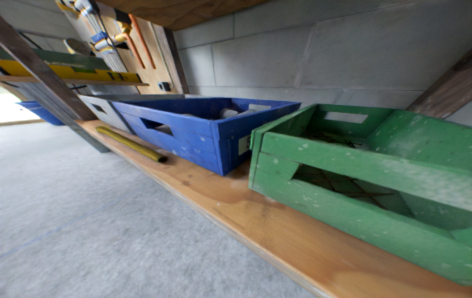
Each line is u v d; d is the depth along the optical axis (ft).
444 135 0.469
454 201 0.186
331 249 0.351
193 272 0.760
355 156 0.219
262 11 1.213
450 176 0.170
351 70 1.152
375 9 0.901
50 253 0.824
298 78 1.408
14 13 2.679
